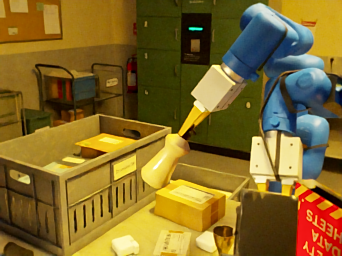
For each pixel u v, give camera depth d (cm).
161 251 117.1
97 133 182.5
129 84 511.2
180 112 444.8
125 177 141.9
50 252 125.1
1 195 134.9
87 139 170.1
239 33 389.7
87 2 472.8
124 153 138.6
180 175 229.3
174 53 430.5
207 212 137.9
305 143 122.2
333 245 92.9
